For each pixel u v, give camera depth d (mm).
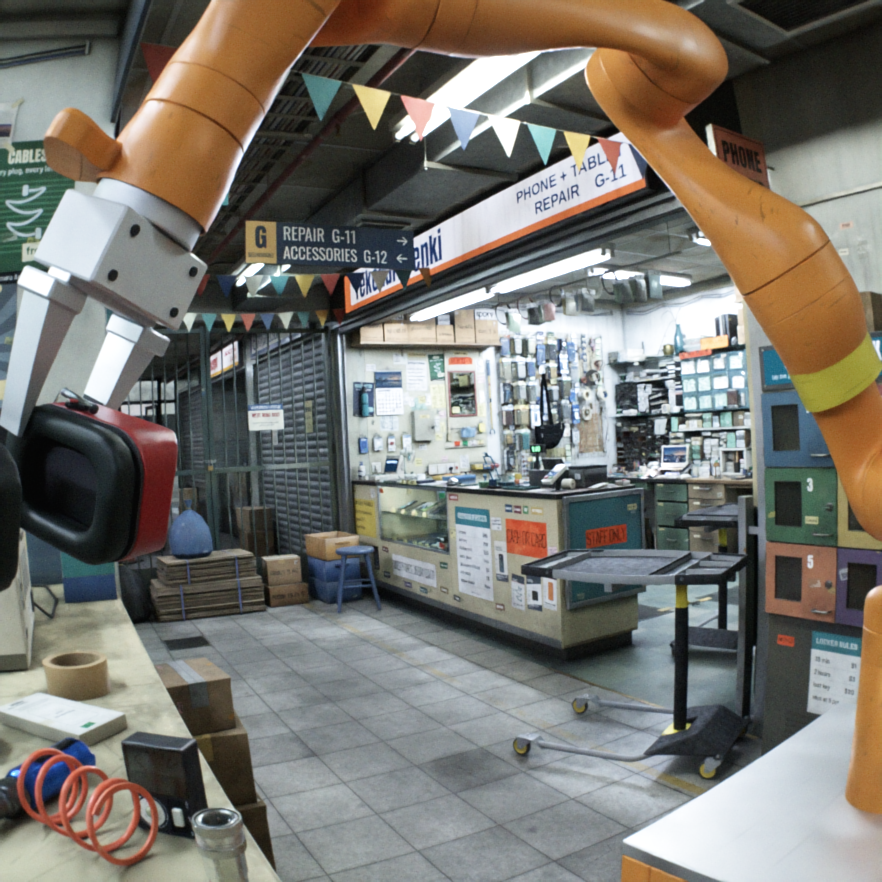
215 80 370
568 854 2027
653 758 2662
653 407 7431
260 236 3334
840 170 2258
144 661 1139
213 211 400
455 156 2928
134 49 1513
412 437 6832
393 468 6311
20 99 1757
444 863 2028
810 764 671
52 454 380
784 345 565
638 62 523
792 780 644
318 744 3019
